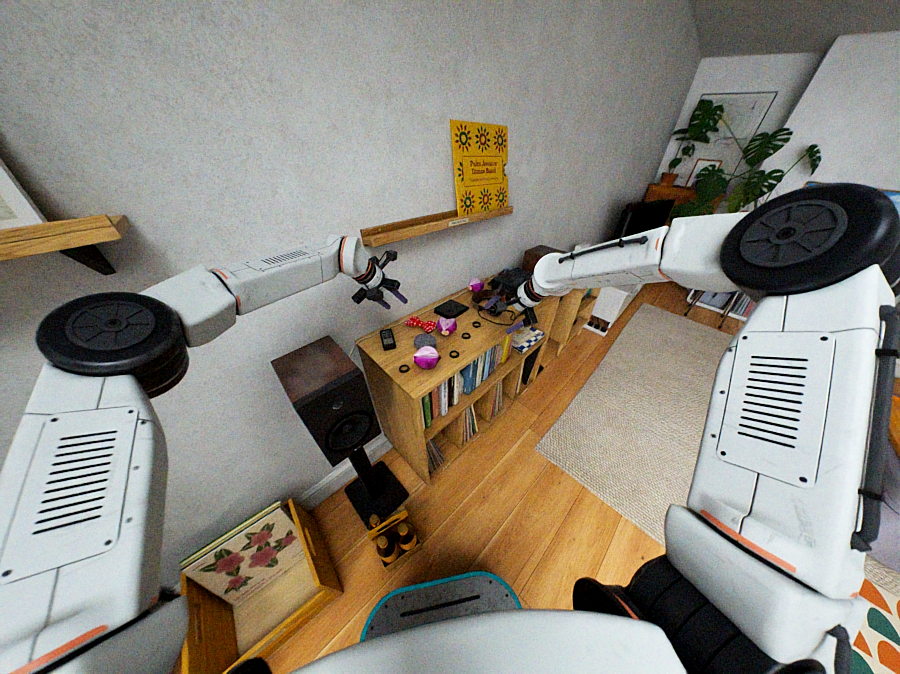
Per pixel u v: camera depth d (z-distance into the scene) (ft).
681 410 5.179
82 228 1.020
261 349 2.242
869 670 2.308
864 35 5.073
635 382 5.822
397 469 4.240
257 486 2.851
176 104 1.271
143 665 0.508
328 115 1.804
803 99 6.057
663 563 0.718
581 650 0.448
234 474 2.565
